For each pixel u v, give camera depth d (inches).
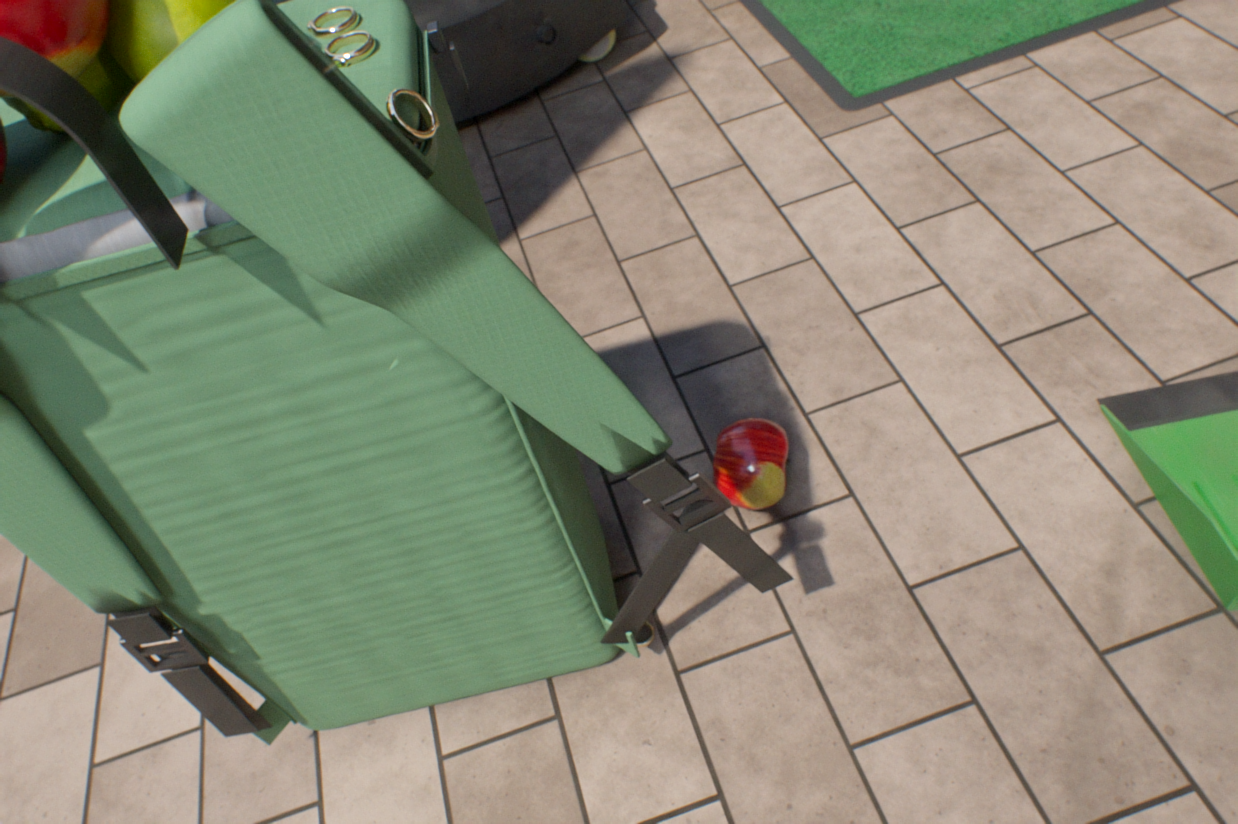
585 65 51.91
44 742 30.03
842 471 30.92
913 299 35.39
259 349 15.50
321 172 11.98
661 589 23.69
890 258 37.09
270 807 27.10
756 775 25.06
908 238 37.64
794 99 45.72
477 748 27.08
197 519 18.77
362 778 27.15
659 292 38.40
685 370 35.27
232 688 23.94
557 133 47.85
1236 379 30.20
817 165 41.92
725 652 27.55
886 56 46.35
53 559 18.18
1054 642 25.84
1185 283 33.33
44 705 30.97
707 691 26.87
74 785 28.80
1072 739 24.10
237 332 15.13
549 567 22.60
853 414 32.37
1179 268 33.84
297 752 28.08
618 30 53.85
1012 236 36.58
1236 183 36.10
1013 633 26.23
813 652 27.02
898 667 26.24
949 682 25.68
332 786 27.16
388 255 13.30
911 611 27.25
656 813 24.91
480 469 19.09
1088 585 26.72
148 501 18.06
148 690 30.56
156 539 19.05
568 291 39.55
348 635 23.49
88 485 17.40
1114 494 28.44
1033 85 42.73
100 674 31.35
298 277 14.48
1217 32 42.64
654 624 28.60
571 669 27.31
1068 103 41.37
